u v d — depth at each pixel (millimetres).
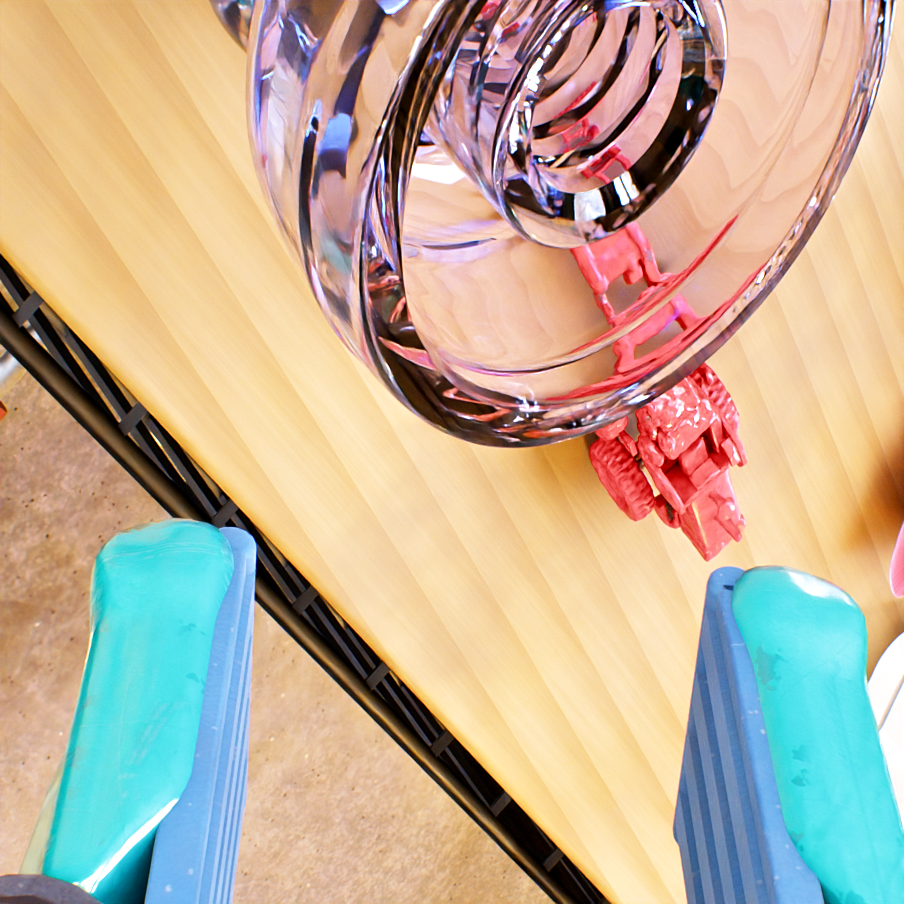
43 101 390
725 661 196
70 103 393
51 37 384
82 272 414
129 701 182
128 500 1456
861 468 603
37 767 1537
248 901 1756
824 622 196
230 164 421
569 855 621
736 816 184
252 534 596
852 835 177
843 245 546
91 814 172
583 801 608
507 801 626
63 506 1426
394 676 691
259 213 432
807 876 174
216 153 418
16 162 393
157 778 174
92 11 386
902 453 611
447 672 543
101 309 421
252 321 445
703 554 531
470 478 510
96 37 389
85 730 180
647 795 626
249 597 197
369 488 492
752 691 190
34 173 397
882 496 616
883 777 184
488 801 669
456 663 543
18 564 1429
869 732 188
